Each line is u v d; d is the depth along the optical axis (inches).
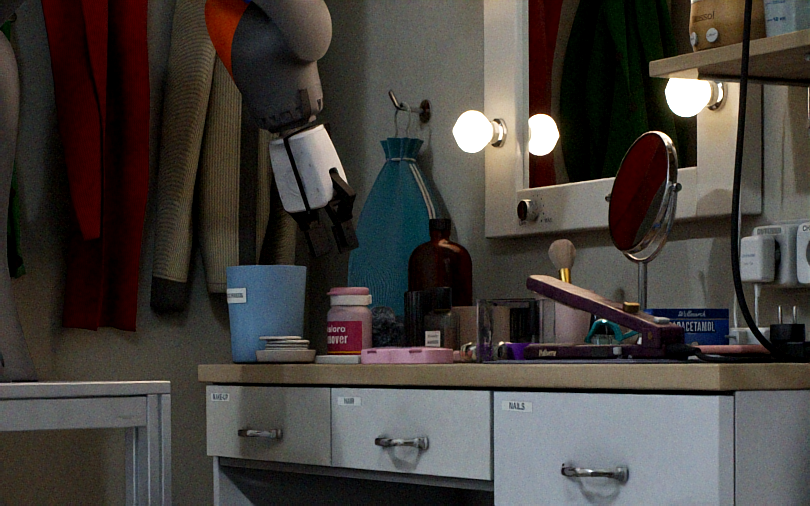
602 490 89.57
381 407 106.09
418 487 130.85
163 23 147.40
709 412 83.15
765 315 108.57
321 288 151.13
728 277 111.12
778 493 83.95
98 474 146.04
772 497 83.82
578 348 94.81
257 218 145.20
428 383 101.76
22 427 97.73
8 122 101.03
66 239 144.67
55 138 144.17
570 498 91.66
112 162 144.23
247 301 122.03
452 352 106.88
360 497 129.12
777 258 104.44
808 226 102.41
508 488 95.97
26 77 143.19
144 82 142.95
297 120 116.68
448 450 100.50
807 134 105.49
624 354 91.57
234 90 143.76
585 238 122.43
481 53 131.88
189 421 148.89
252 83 116.14
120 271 144.36
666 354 89.41
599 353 93.30
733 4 99.35
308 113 116.60
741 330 102.82
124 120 143.11
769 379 83.54
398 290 133.30
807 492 84.57
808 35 92.93
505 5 126.65
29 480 143.89
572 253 117.15
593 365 89.79
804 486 84.50
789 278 103.86
